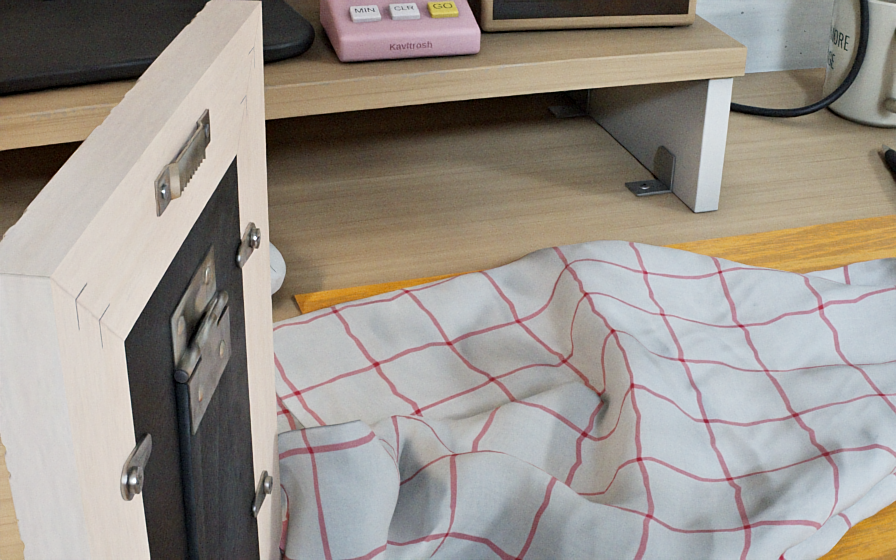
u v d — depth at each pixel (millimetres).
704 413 559
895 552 515
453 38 693
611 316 594
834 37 916
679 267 665
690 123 774
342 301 682
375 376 612
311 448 454
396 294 662
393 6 698
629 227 767
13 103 637
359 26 687
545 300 660
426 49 693
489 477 487
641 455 513
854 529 528
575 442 553
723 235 762
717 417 558
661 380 556
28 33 691
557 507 475
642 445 518
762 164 854
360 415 586
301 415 586
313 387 604
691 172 782
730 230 768
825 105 907
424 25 693
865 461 514
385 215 773
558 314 642
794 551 497
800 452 529
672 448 524
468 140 874
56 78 646
